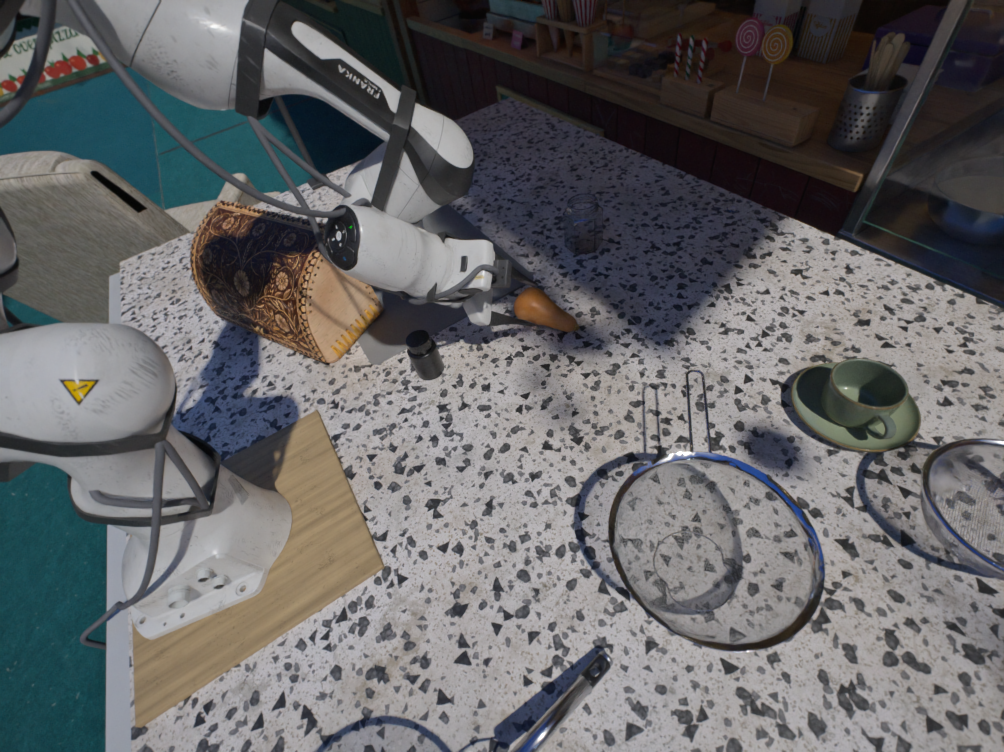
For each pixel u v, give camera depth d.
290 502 0.673
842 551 0.524
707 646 0.401
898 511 0.541
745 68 1.248
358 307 0.865
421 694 0.503
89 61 6.809
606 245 0.955
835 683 0.452
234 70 0.414
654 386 0.711
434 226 1.105
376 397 0.791
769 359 0.707
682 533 0.565
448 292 0.573
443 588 0.571
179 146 4.293
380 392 0.797
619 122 1.363
